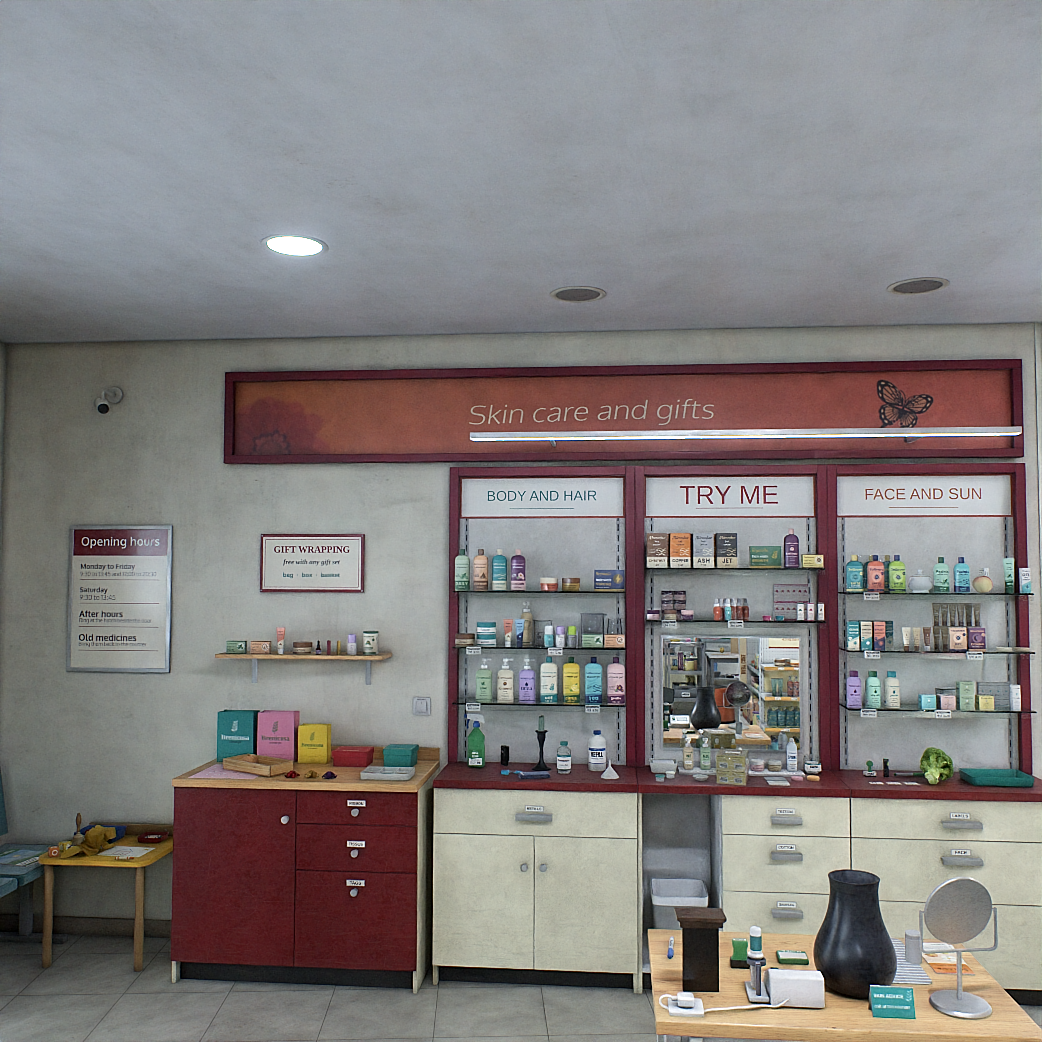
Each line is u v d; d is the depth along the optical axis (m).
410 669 4.746
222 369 4.911
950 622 4.436
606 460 4.678
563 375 4.699
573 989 4.206
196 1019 3.915
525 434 4.347
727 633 4.591
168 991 4.175
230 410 4.844
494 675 4.684
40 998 4.104
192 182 2.936
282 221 3.261
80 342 4.989
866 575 4.459
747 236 3.395
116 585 4.895
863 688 4.521
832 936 2.453
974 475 4.522
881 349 4.612
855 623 4.353
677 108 2.460
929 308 4.312
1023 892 4.024
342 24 2.086
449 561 4.693
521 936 4.206
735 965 2.604
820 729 4.493
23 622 4.943
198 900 4.249
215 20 2.072
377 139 2.640
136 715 4.863
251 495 4.864
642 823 4.598
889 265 3.711
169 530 4.880
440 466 4.782
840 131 2.586
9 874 4.366
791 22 2.074
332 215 3.205
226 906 4.236
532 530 4.701
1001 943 4.022
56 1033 3.794
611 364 4.728
